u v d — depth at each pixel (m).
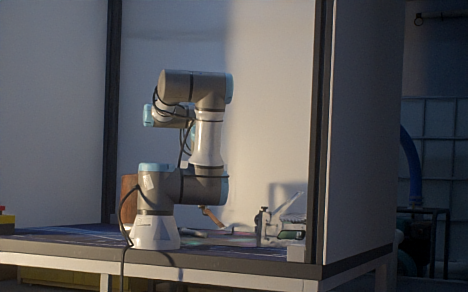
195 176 1.749
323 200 1.526
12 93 2.230
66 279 6.107
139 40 2.683
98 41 2.650
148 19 2.666
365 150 1.834
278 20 2.452
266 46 2.471
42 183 2.386
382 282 2.271
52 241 1.851
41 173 2.379
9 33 2.205
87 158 2.620
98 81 2.662
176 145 2.622
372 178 1.929
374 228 1.984
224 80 1.718
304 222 2.225
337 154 1.576
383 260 2.216
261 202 2.485
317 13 1.527
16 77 2.244
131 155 2.703
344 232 1.667
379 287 2.275
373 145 1.921
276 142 2.460
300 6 2.419
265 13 2.472
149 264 1.707
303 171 2.420
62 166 2.483
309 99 2.409
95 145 2.664
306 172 2.416
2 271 6.618
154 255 1.701
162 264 1.692
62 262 1.825
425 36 5.273
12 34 2.217
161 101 1.772
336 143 1.563
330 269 1.590
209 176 1.751
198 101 1.732
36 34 2.323
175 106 1.834
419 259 3.305
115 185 2.727
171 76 1.698
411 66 5.318
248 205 2.506
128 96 2.706
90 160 2.638
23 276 6.302
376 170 1.973
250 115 2.499
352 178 1.716
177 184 1.746
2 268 6.616
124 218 2.057
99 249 1.766
